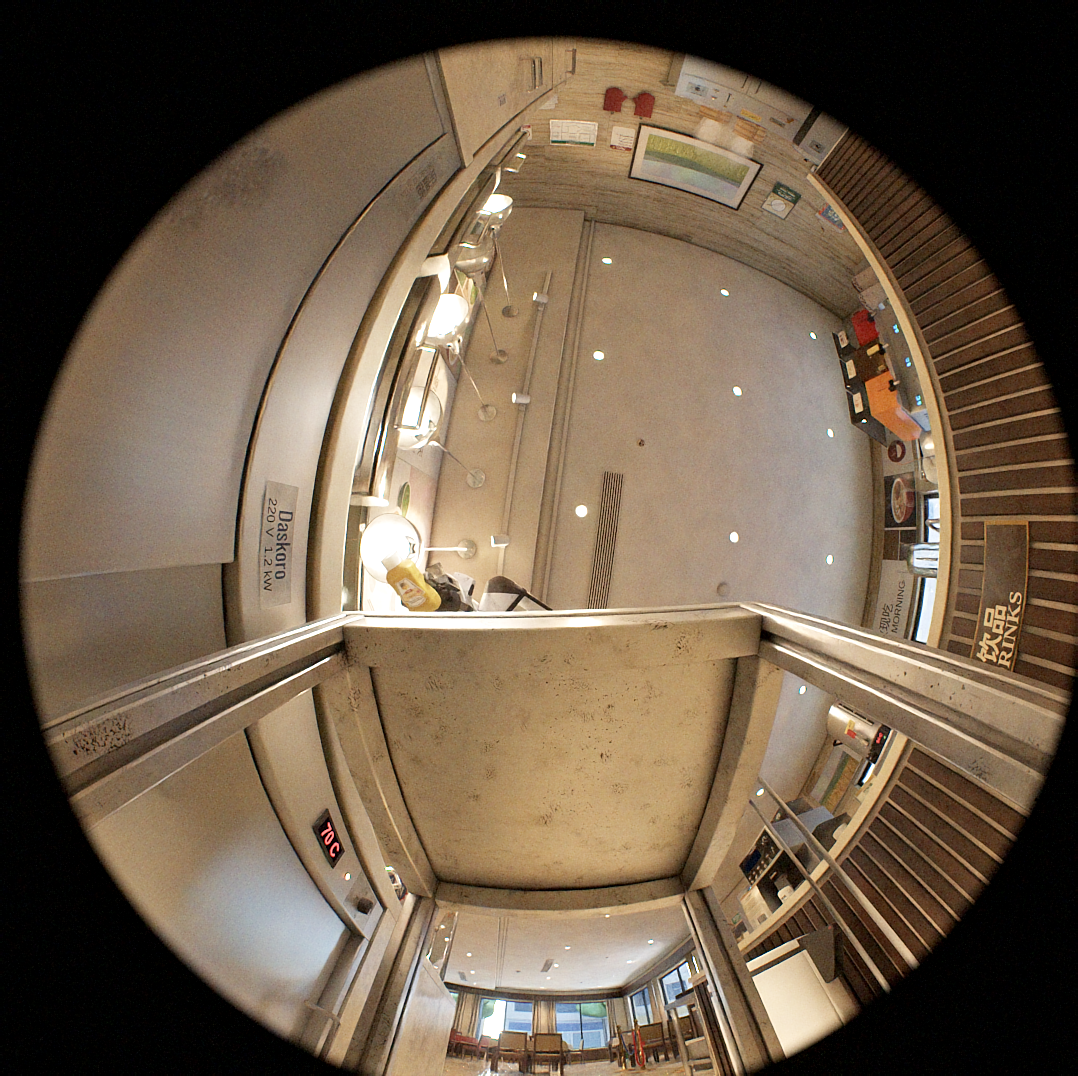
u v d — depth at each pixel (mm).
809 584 2336
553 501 2285
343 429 252
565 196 1651
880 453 2056
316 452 225
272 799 175
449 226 472
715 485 2270
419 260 253
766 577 2331
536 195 1652
